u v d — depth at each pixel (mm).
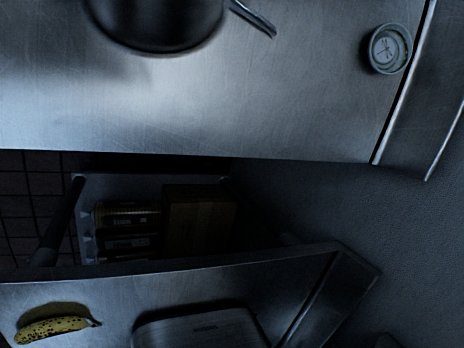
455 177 374
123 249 987
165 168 1273
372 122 430
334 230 621
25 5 212
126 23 64
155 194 1040
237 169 1170
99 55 259
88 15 73
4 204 1093
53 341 420
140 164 1221
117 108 292
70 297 380
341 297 549
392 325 451
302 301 625
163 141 329
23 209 1134
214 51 295
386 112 430
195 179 1067
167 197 918
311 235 699
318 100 373
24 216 1151
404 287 441
